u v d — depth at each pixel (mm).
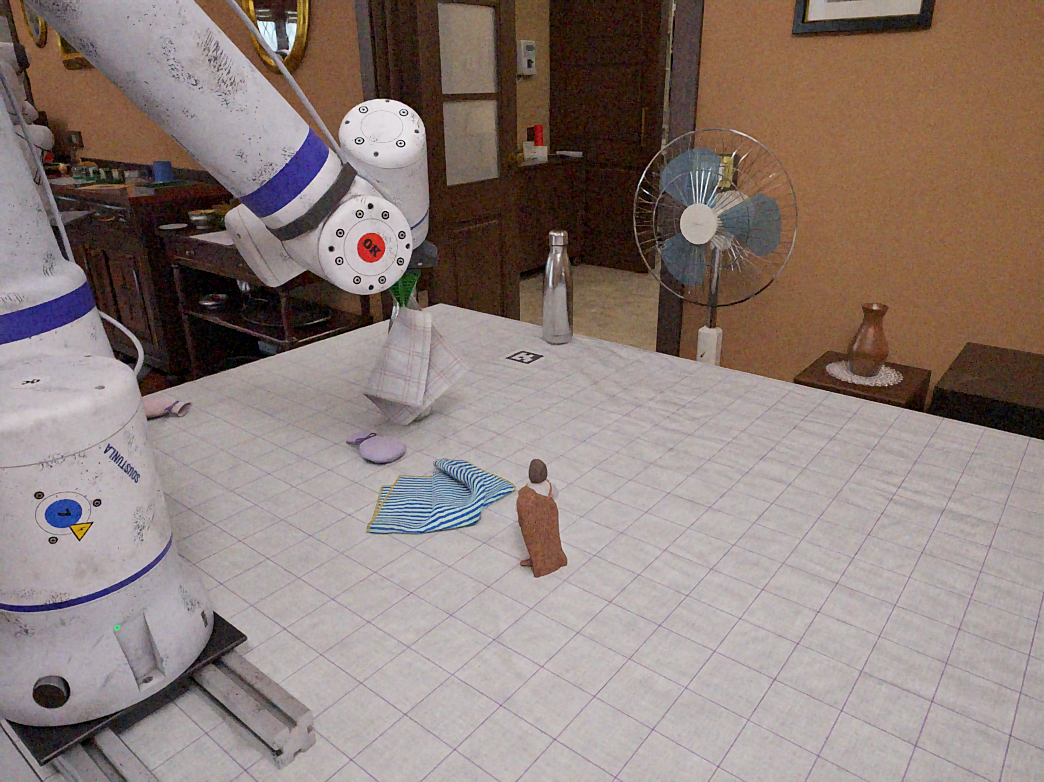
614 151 5370
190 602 719
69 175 3979
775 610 841
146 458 661
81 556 616
